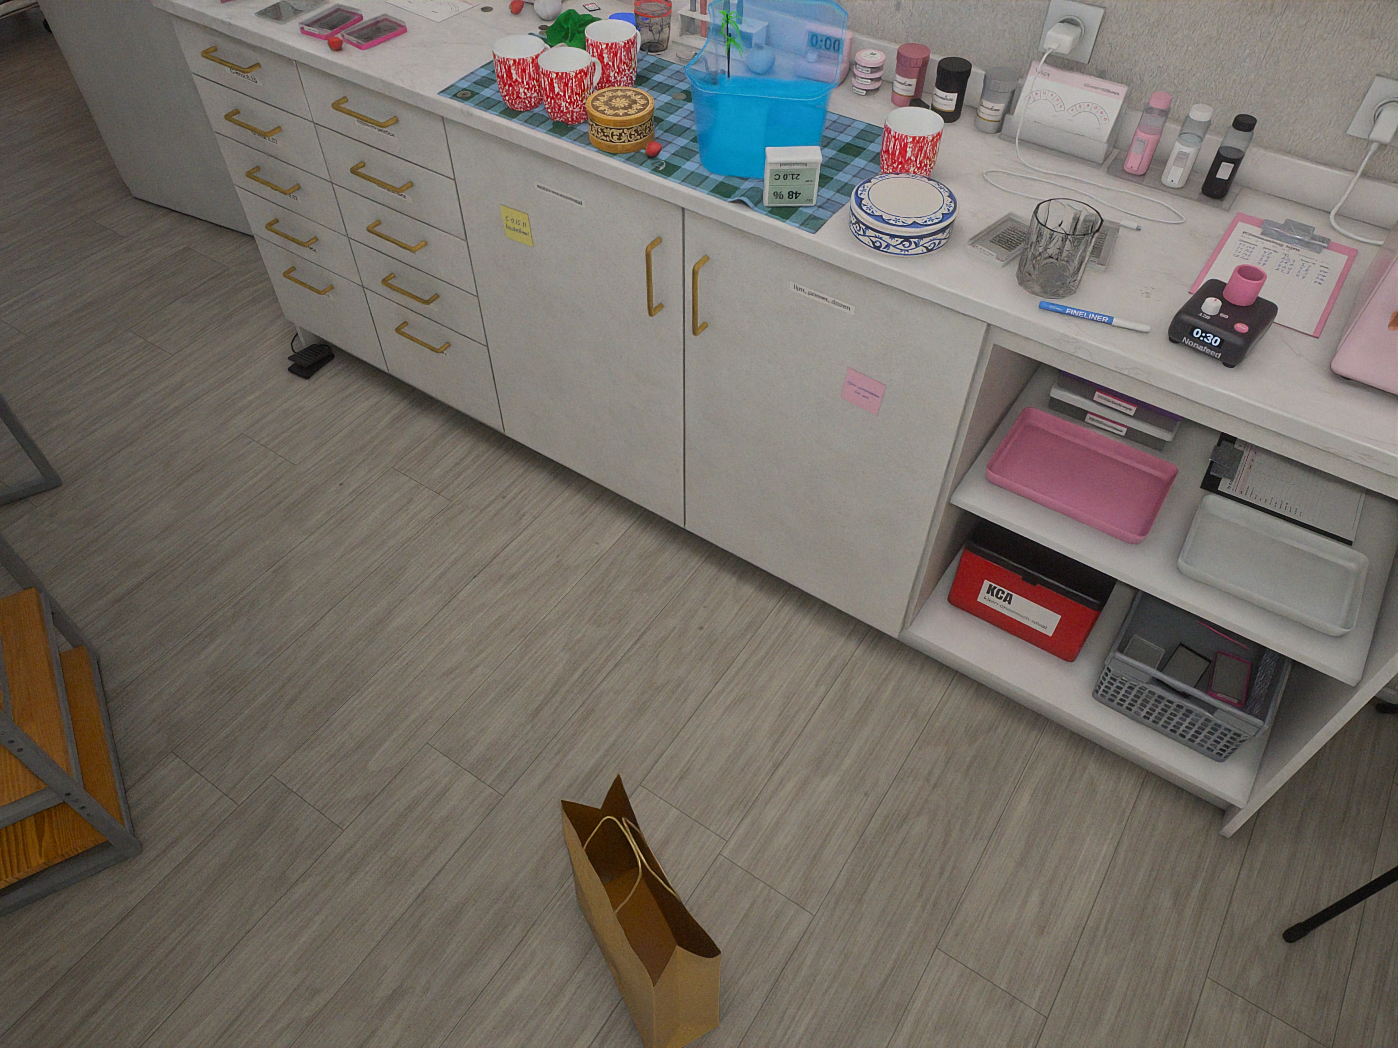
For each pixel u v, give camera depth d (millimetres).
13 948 1626
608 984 1595
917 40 1644
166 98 2684
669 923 1632
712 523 2018
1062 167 1523
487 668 1980
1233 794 1688
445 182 1802
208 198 2912
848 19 1688
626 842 1615
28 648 1704
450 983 1594
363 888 1693
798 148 1391
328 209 2085
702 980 1364
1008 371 1581
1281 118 1416
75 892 1686
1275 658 1754
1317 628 1454
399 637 2027
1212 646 1879
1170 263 1361
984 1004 1578
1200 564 1539
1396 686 1919
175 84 2629
